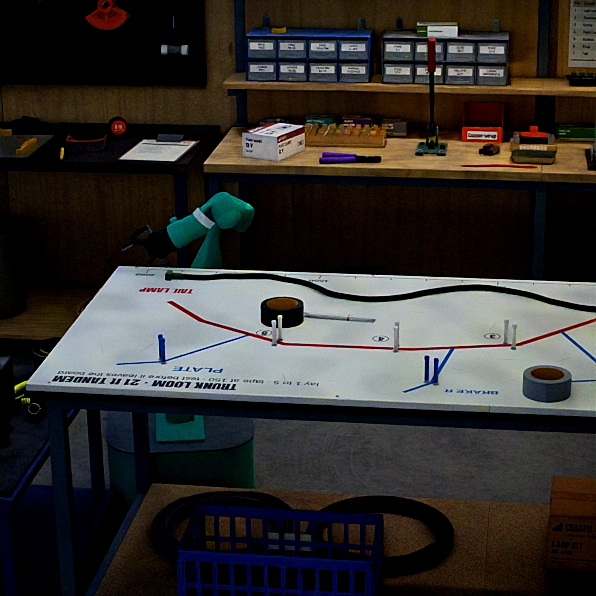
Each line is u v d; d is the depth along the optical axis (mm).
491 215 6091
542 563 4146
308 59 5738
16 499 3766
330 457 5310
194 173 6213
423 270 6210
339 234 6211
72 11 6036
